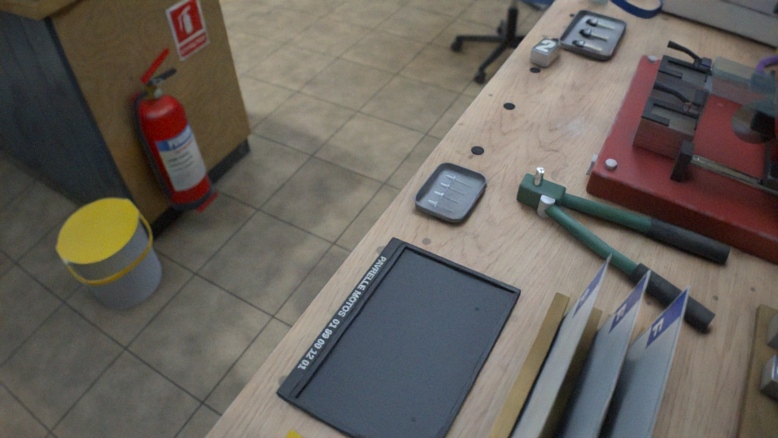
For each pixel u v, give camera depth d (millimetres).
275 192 1981
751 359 515
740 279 595
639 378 427
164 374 1481
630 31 995
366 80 2472
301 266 1749
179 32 1580
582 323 407
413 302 580
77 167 1709
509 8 2397
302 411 499
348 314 564
